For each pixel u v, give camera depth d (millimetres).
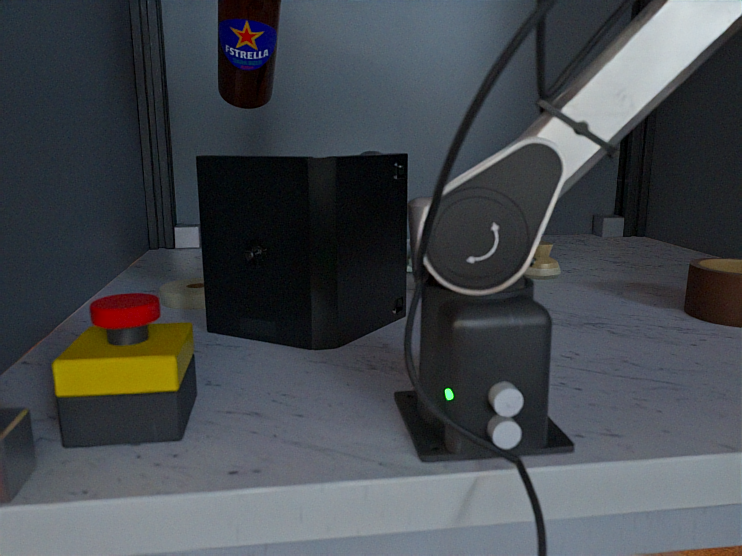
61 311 599
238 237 529
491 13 1014
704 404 413
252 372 473
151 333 394
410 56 1013
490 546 354
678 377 459
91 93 716
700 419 391
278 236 510
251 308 538
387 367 481
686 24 300
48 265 570
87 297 678
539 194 314
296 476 328
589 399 421
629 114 314
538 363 336
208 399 424
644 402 416
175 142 995
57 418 397
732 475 353
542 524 286
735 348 521
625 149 1079
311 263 501
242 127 1004
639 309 638
